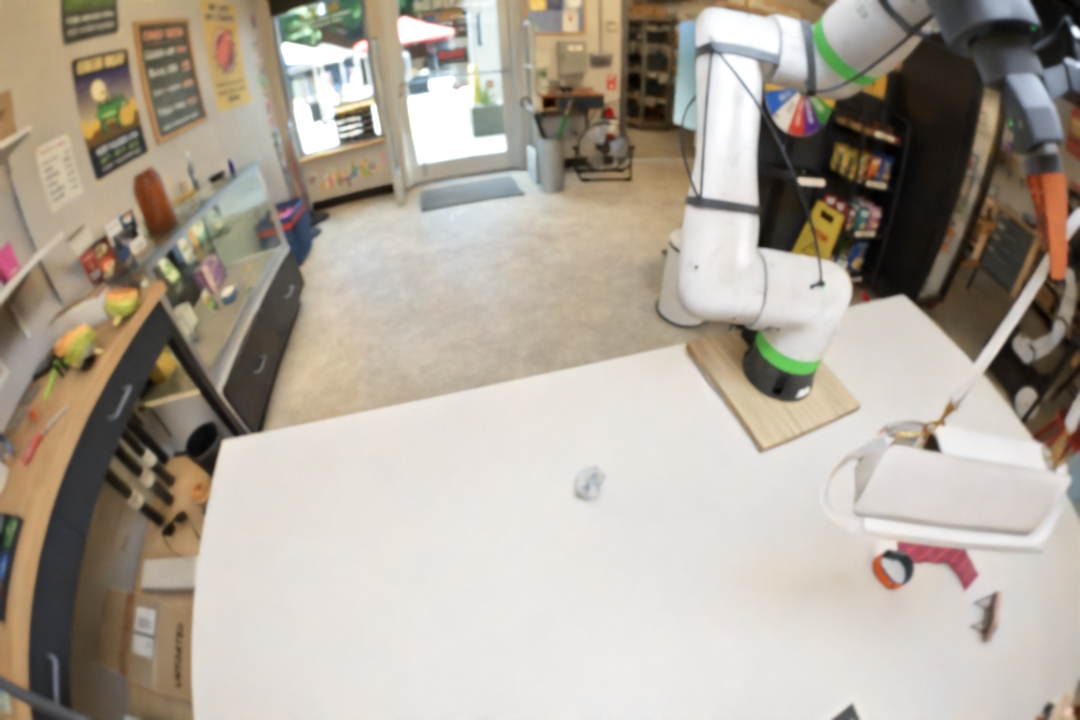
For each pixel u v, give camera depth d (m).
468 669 0.409
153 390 1.205
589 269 2.389
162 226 1.021
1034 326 1.983
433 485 0.609
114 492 0.886
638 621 0.449
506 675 0.404
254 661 0.377
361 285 2.386
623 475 0.613
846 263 1.990
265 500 0.576
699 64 0.476
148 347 0.766
